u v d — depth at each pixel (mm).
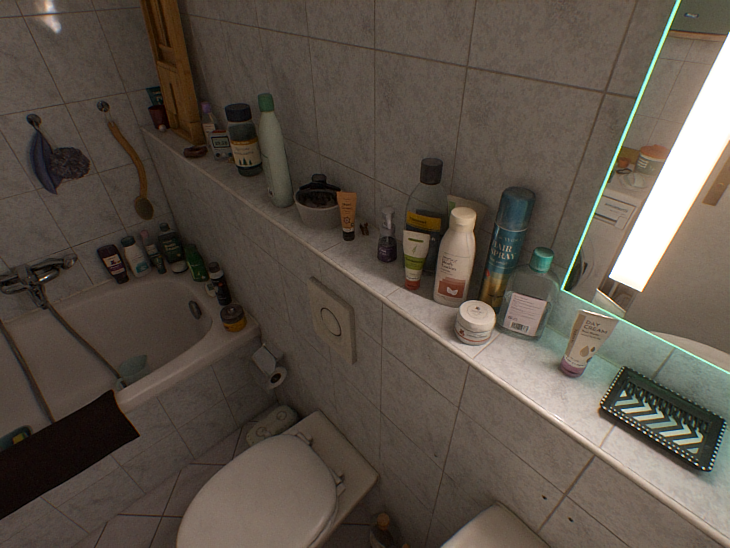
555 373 601
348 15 704
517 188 577
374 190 870
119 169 1528
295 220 957
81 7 1245
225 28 1035
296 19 811
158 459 1490
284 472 1155
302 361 1278
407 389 820
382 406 956
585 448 520
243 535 1030
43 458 1112
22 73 1223
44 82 1267
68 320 1585
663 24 400
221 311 1438
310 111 916
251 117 1071
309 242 883
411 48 636
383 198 858
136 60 1405
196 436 1575
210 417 1579
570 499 587
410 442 927
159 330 1823
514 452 639
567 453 548
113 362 1767
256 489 1119
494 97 568
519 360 621
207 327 1662
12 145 1285
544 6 471
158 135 1427
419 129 698
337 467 1220
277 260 1048
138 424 1347
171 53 1255
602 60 452
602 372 601
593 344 554
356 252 851
